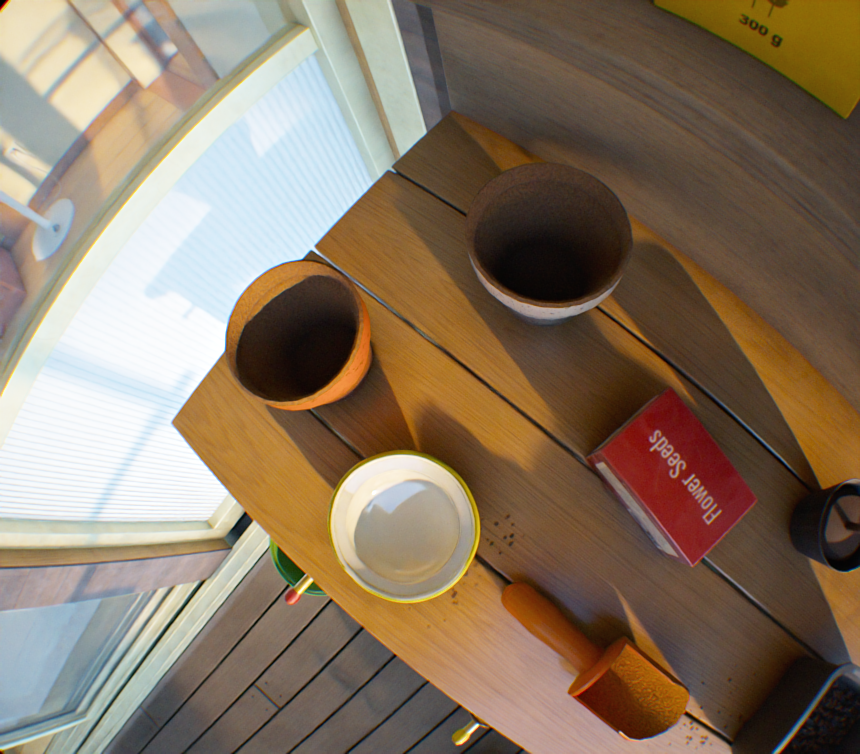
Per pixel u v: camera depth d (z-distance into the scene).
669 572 0.387
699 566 0.384
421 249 0.484
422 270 0.479
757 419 0.403
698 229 0.397
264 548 1.239
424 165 0.506
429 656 0.401
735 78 0.139
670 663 0.367
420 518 0.415
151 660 1.201
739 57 0.142
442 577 0.376
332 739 1.098
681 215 0.400
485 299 0.464
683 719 0.350
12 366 0.444
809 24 0.105
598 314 0.446
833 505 0.316
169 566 0.992
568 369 0.439
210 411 0.480
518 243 0.452
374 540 0.411
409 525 0.416
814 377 0.400
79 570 0.691
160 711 1.166
